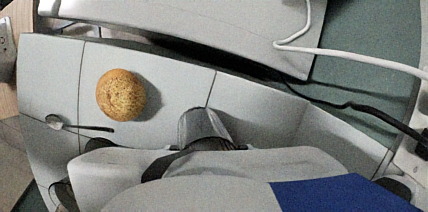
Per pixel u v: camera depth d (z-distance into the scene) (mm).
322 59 286
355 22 206
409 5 94
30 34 159
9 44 242
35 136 213
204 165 80
